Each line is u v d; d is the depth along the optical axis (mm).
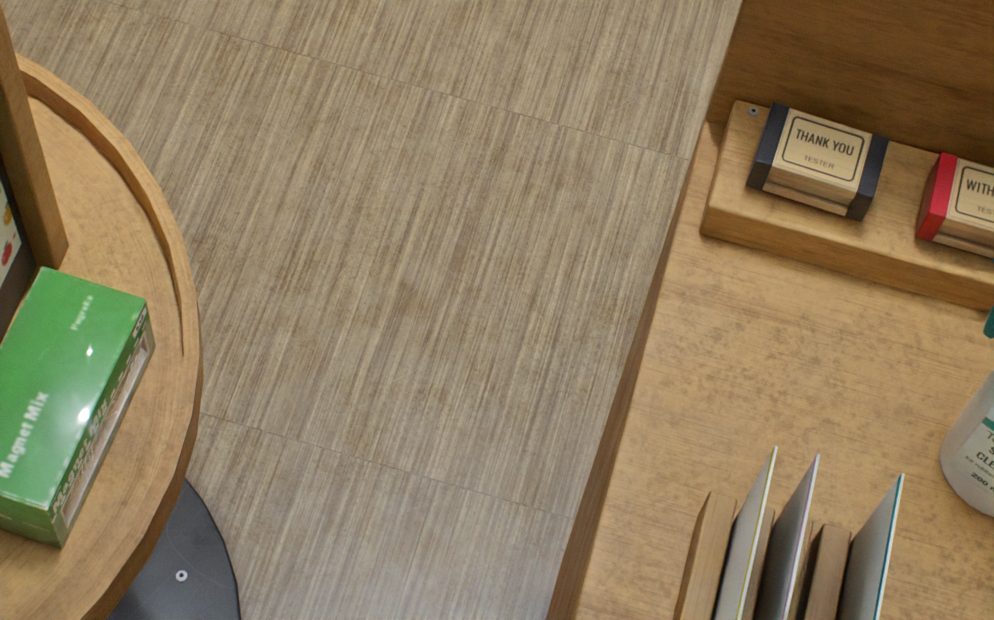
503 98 2010
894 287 934
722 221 922
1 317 1141
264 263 1887
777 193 911
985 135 918
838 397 901
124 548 1072
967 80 885
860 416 897
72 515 1090
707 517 828
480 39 2046
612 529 858
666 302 919
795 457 883
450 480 1788
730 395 897
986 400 820
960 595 856
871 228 914
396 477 1785
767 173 898
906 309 928
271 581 1725
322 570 1734
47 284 1102
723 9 2093
